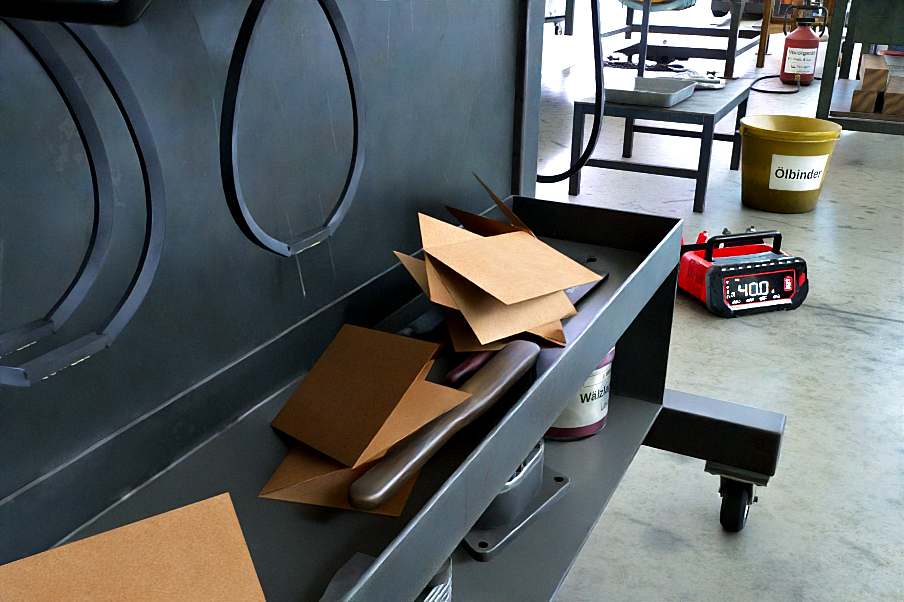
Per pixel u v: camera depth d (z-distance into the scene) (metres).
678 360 1.763
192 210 0.635
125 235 0.582
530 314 0.828
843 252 2.399
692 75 3.156
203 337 0.670
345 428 0.626
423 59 0.901
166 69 0.588
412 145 0.913
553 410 0.728
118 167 0.566
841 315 1.990
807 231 2.570
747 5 9.568
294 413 0.696
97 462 0.589
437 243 0.808
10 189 0.498
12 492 0.536
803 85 5.243
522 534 0.920
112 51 0.546
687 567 1.179
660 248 0.994
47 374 0.453
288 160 0.727
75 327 0.558
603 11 10.563
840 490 1.351
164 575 0.485
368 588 0.474
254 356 0.725
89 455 0.582
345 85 0.782
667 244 1.025
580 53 4.574
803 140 2.618
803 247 2.433
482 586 0.845
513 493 0.905
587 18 9.565
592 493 0.990
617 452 1.070
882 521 1.279
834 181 3.120
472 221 0.953
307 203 0.762
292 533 0.585
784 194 2.705
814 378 1.699
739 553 1.207
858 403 1.608
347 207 0.683
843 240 2.497
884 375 1.715
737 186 3.035
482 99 1.048
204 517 0.510
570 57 4.410
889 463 1.423
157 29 0.575
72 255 0.546
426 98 0.922
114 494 0.609
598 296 0.984
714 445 1.173
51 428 0.555
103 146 0.508
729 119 4.191
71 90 0.483
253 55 0.665
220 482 0.638
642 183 3.053
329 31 0.746
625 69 5.780
